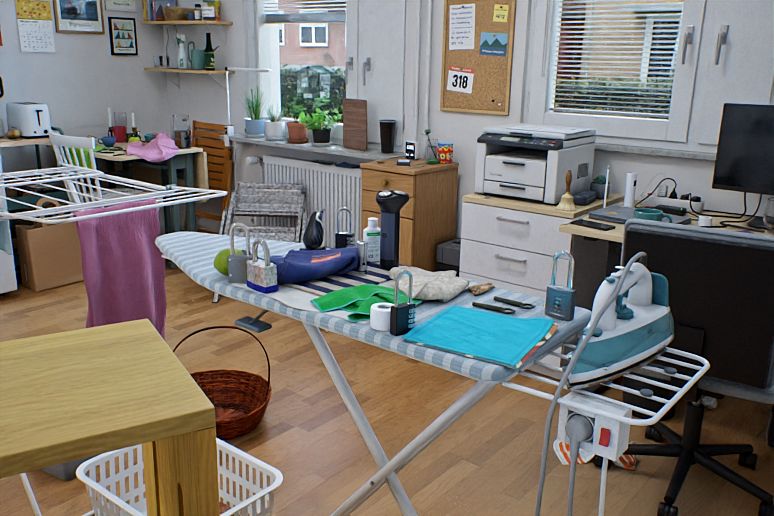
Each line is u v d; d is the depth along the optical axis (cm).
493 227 312.9
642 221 205.7
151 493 97.9
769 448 263.0
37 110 419.5
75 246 427.2
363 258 148.9
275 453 253.1
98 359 83.3
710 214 295.0
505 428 272.5
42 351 85.3
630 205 297.4
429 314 128.5
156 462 94.3
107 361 82.8
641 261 119.1
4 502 224.8
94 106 486.7
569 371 103.4
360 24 408.3
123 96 501.4
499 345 114.6
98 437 67.5
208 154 511.9
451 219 380.0
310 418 277.3
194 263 156.5
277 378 310.5
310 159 449.8
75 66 472.1
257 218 487.7
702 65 301.4
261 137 459.7
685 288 201.5
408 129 398.0
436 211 367.8
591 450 103.6
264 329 138.1
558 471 245.4
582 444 104.3
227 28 473.4
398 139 405.9
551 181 299.4
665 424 278.1
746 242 191.9
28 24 444.8
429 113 387.2
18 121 422.3
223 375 291.3
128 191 442.2
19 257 418.2
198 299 406.3
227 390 290.0
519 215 303.8
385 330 120.4
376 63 405.0
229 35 473.5
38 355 84.2
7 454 64.0
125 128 475.9
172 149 442.3
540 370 319.0
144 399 74.0
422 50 382.1
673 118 311.3
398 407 287.0
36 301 399.2
